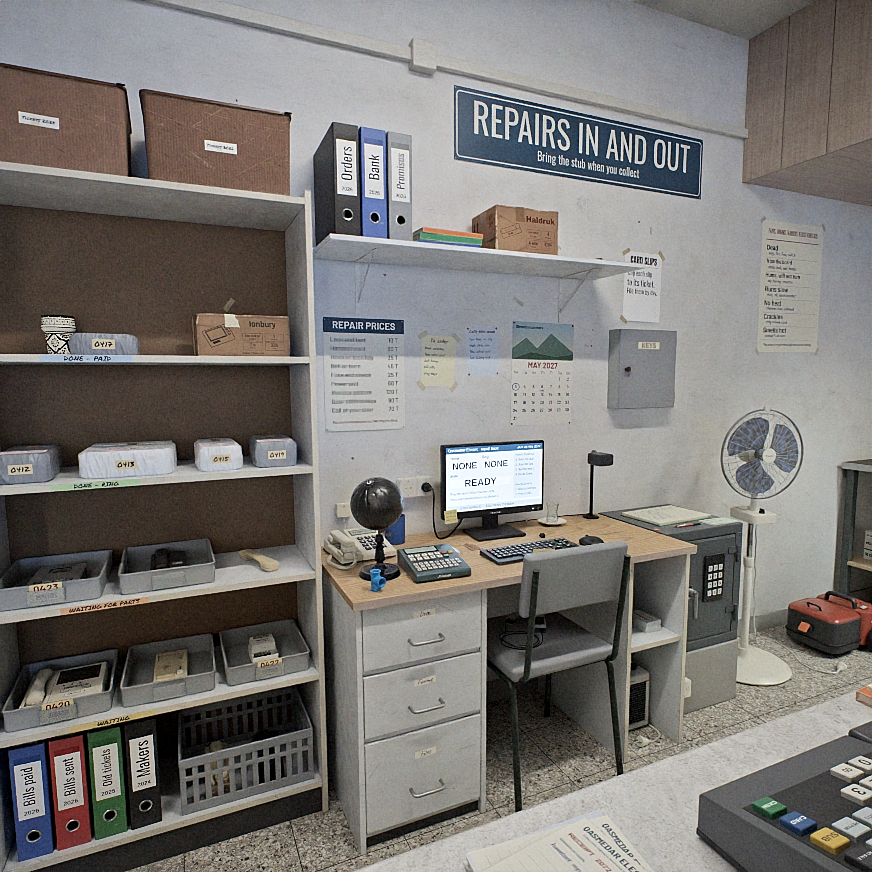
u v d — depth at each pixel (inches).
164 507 73.30
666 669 86.64
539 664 72.10
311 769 71.90
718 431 112.67
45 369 66.73
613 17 93.69
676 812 23.26
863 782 21.26
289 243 73.49
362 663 63.46
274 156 63.08
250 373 75.93
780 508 122.43
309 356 66.03
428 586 66.23
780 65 100.72
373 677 64.15
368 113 79.24
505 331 91.27
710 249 107.17
